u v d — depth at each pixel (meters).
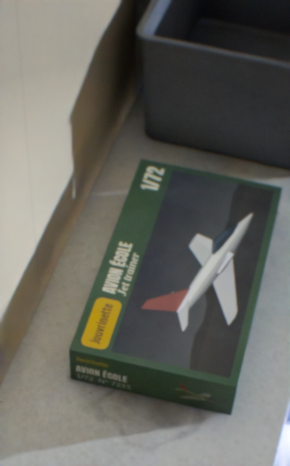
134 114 1.001
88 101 0.883
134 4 0.953
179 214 0.852
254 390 0.798
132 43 0.992
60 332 0.831
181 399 0.780
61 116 0.810
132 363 0.758
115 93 0.979
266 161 0.948
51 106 0.774
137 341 0.770
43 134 0.774
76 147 0.886
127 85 1.023
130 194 0.866
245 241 0.834
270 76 0.853
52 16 0.709
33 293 0.875
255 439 0.770
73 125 0.855
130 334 0.774
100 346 0.767
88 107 0.889
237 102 0.893
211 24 1.099
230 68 0.860
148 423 0.779
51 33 0.719
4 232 0.744
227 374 0.752
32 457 0.760
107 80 0.931
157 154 0.964
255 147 0.936
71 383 0.801
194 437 0.771
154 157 0.961
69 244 0.891
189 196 0.865
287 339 0.829
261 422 0.780
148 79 0.903
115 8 0.884
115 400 0.791
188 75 0.883
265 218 0.851
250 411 0.786
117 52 0.939
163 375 0.759
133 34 0.985
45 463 0.757
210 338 0.772
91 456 0.761
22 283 0.831
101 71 0.899
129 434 0.773
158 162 0.892
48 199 0.841
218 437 0.771
